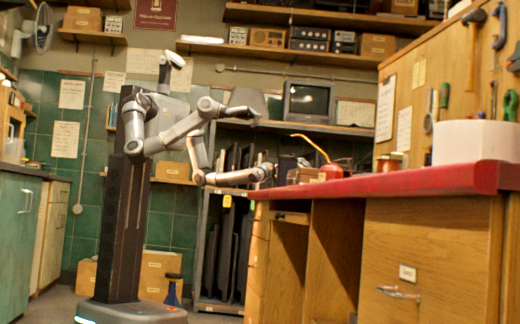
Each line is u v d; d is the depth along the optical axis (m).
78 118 5.081
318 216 1.823
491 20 1.977
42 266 4.250
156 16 5.140
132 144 2.559
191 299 4.861
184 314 2.860
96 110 5.082
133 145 2.553
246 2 4.800
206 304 4.316
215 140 5.026
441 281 0.883
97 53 5.129
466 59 2.126
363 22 4.836
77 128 5.070
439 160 1.111
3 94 3.344
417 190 0.921
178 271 4.530
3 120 3.332
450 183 0.810
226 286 4.434
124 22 5.147
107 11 5.161
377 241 1.172
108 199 2.974
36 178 3.486
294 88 4.593
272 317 2.503
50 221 4.325
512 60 1.781
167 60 2.966
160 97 2.849
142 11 5.148
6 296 3.085
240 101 4.593
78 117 5.082
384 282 1.113
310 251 1.814
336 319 1.792
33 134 5.080
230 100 4.603
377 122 3.002
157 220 4.978
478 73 2.029
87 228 4.990
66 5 5.178
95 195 5.014
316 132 4.685
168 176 4.762
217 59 5.091
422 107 2.474
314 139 5.001
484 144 1.052
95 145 5.054
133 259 3.006
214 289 4.910
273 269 2.522
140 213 3.038
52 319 3.593
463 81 2.132
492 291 0.758
